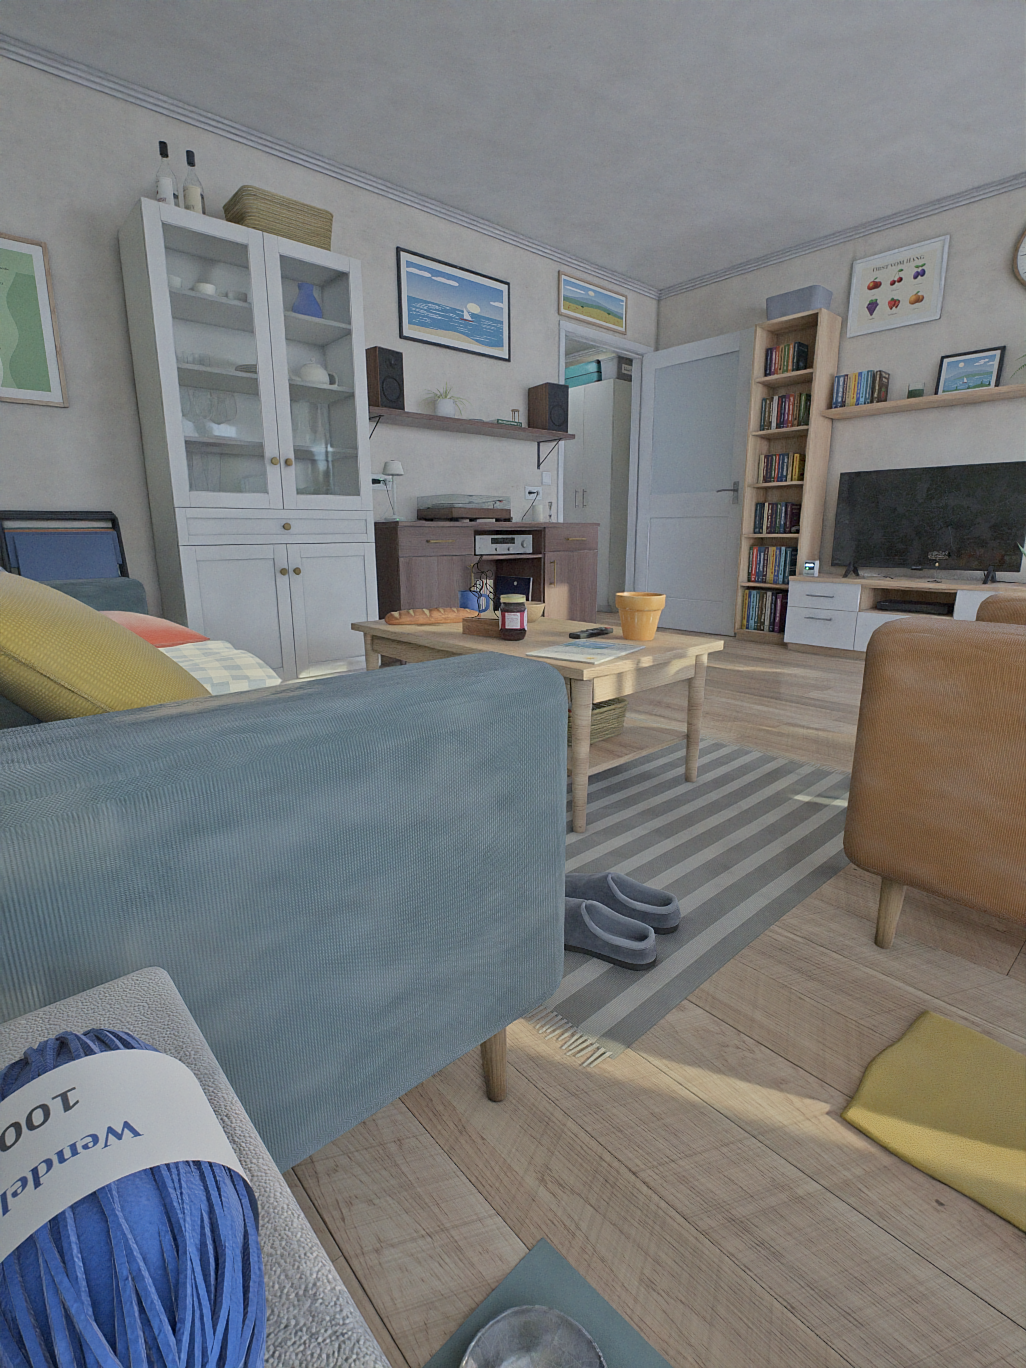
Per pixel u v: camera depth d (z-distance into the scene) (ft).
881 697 3.446
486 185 10.854
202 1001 1.644
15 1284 0.511
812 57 7.871
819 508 13.548
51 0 6.900
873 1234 2.259
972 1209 2.337
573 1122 2.715
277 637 9.635
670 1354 1.928
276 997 1.785
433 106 8.799
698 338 15.250
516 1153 2.578
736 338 14.059
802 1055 3.052
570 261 13.724
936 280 11.594
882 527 12.315
